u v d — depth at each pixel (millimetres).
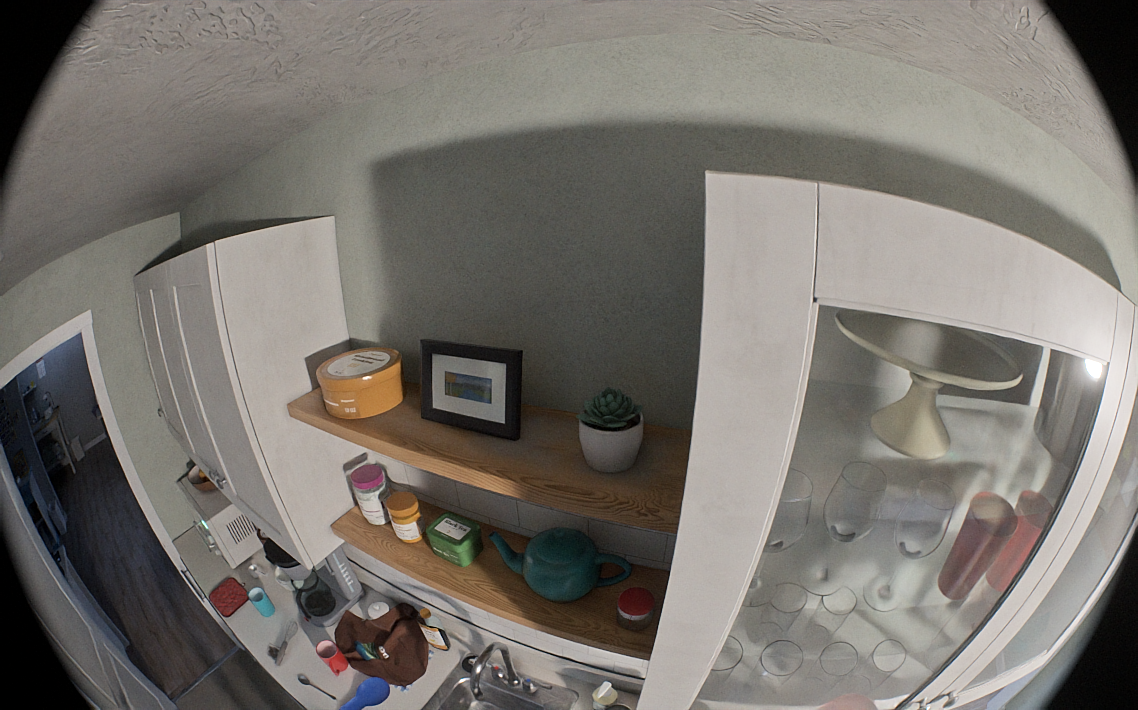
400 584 1221
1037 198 264
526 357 714
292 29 281
